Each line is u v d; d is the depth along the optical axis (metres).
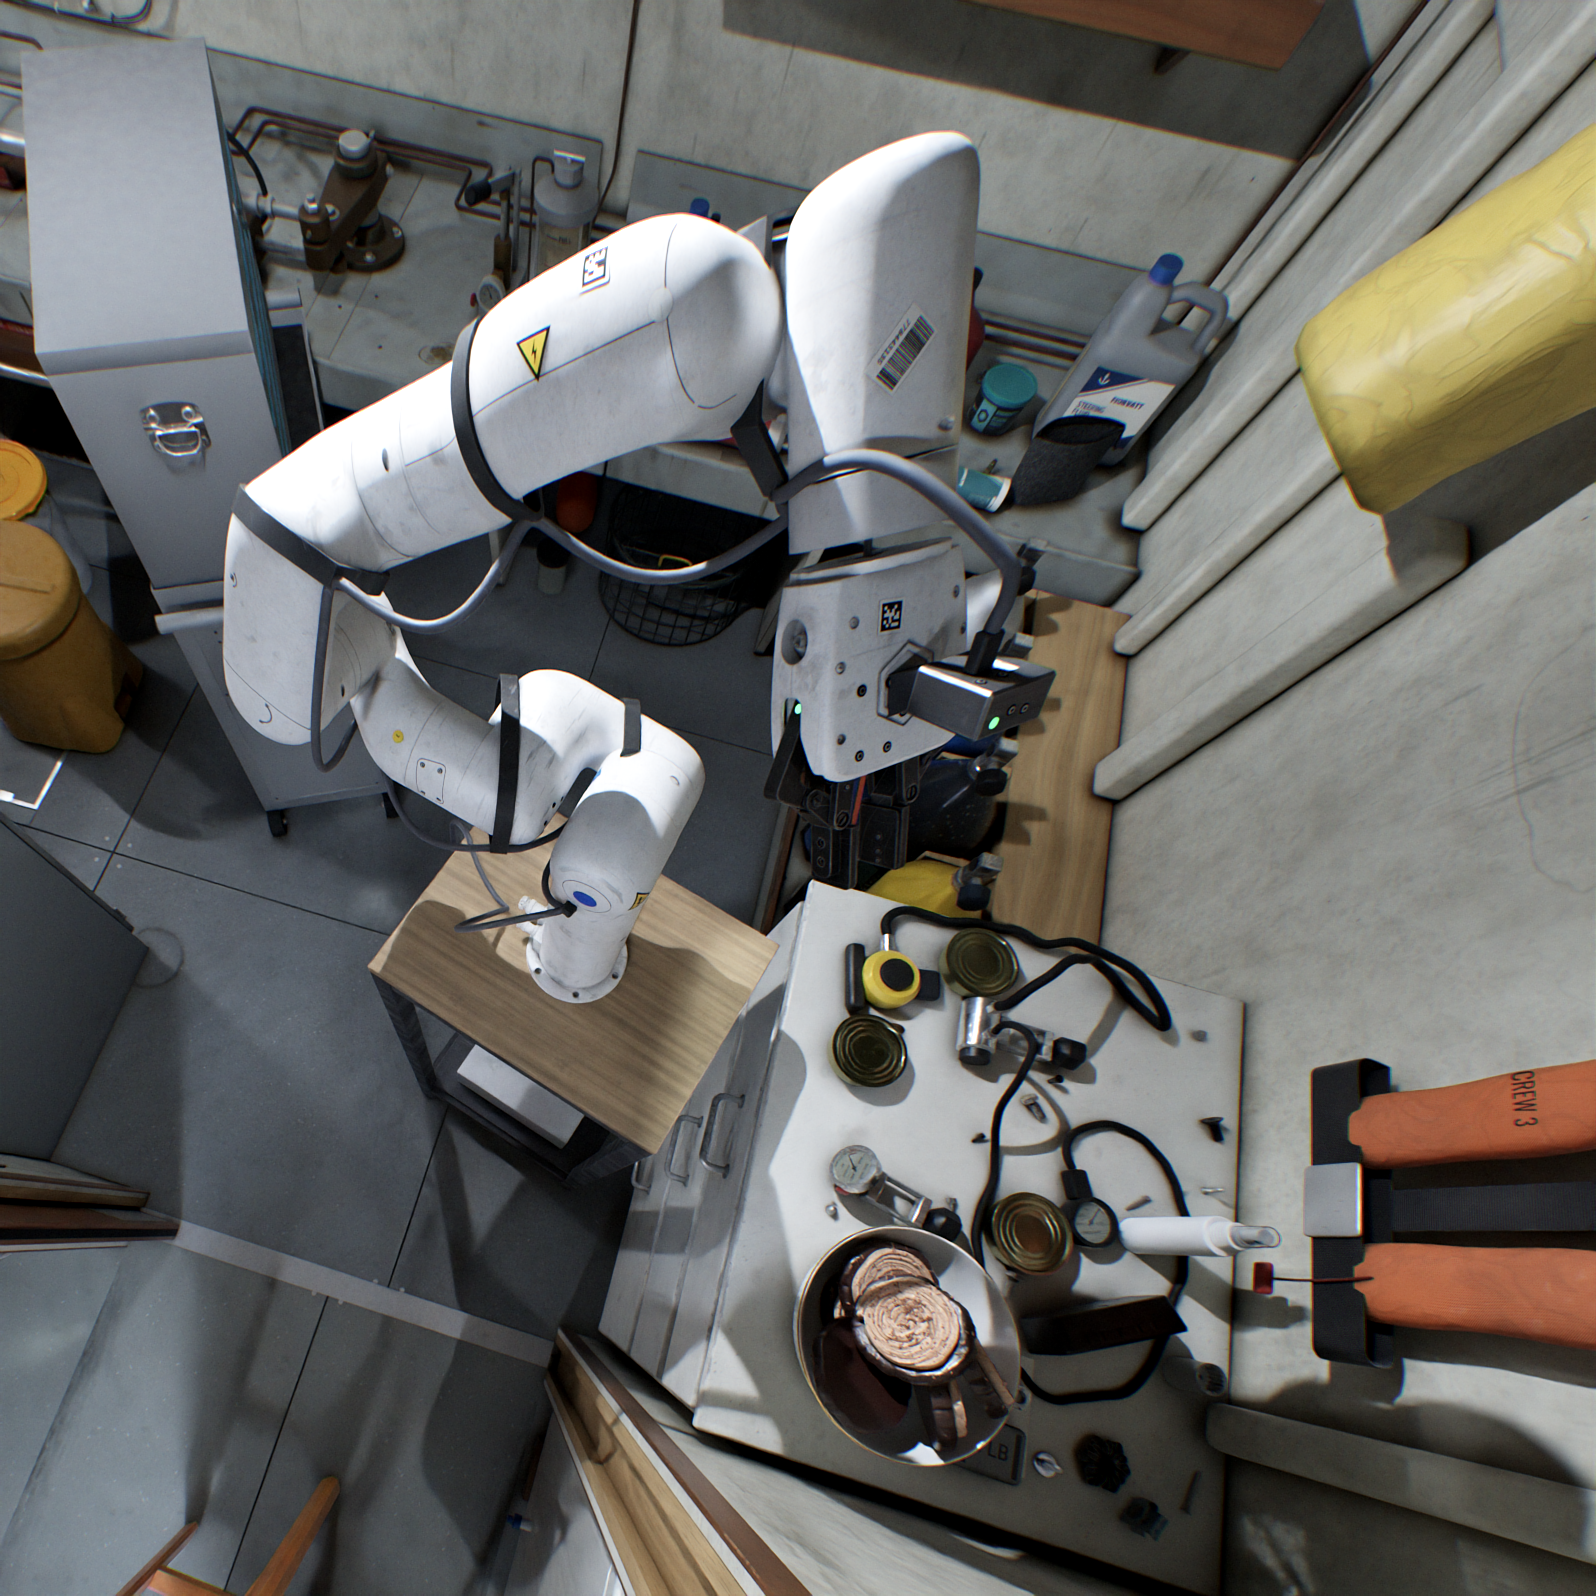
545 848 0.967
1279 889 0.976
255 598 0.489
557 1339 1.604
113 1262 1.661
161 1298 1.644
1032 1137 0.918
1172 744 1.188
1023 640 1.226
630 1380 1.167
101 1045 1.778
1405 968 0.802
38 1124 1.633
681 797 0.649
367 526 0.480
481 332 0.361
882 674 0.382
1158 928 1.158
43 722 1.879
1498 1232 0.665
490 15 1.506
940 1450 0.726
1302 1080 0.874
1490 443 0.736
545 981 0.908
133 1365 1.607
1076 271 1.591
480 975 0.918
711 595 2.194
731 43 1.447
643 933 0.939
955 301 0.309
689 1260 1.047
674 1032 0.906
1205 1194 0.905
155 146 1.010
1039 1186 0.903
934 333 0.311
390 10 1.540
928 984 0.944
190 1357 1.615
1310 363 0.757
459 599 2.165
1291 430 1.197
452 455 0.422
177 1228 1.672
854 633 0.368
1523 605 0.795
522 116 1.627
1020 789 1.351
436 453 0.430
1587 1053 0.644
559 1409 1.320
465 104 1.636
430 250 1.681
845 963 0.962
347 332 1.607
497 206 1.726
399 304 1.633
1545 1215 0.617
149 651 2.089
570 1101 0.893
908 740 0.406
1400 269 0.713
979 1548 0.757
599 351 0.326
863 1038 0.918
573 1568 1.007
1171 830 1.193
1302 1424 0.734
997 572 1.351
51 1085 1.637
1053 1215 0.867
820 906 0.993
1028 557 1.297
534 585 2.186
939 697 0.353
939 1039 0.948
